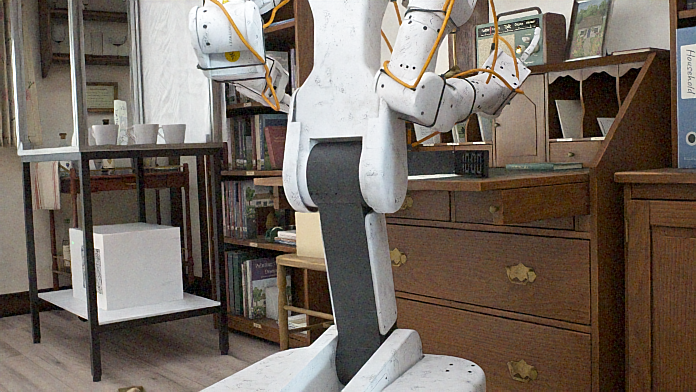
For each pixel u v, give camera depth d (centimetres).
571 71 215.7
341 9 156.0
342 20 155.8
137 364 315.7
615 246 183.0
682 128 184.9
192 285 436.3
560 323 188.4
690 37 181.7
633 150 186.6
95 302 291.6
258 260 352.4
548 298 190.6
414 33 145.3
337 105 155.3
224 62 151.0
